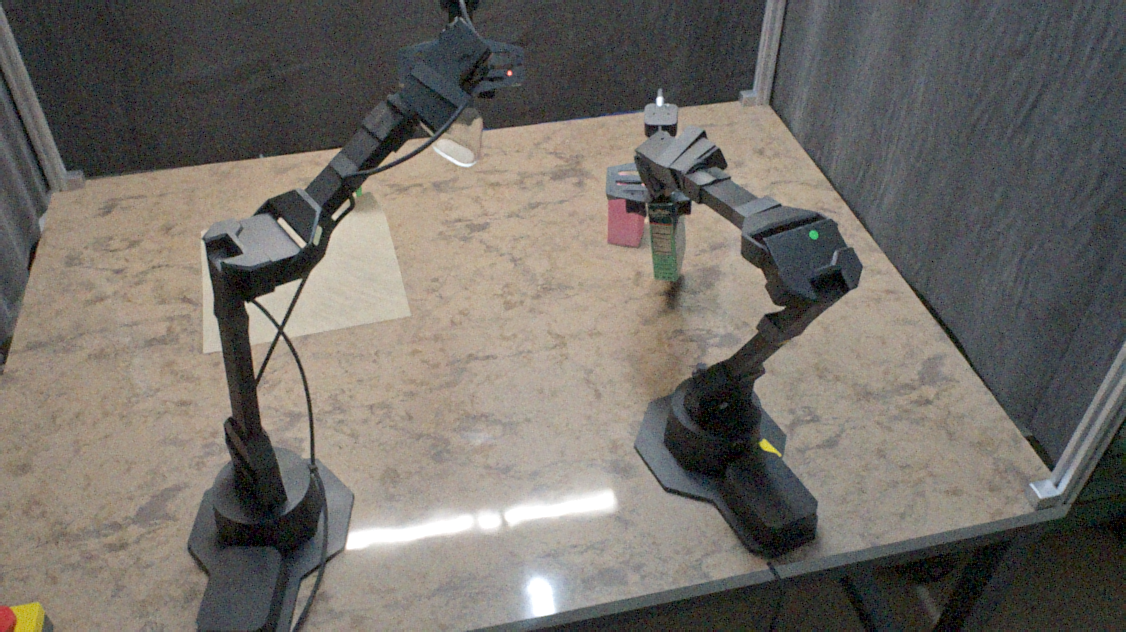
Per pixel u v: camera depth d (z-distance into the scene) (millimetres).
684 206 1382
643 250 1693
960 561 2170
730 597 1262
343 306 1582
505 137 1969
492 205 1793
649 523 1265
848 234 1728
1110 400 1149
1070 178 1216
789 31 1933
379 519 1270
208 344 1515
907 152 1569
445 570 1212
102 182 1853
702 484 1301
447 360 1491
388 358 1494
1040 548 2194
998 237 1387
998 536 1322
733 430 1276
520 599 1182
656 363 1486
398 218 1763
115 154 1848
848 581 1893
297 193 1024
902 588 2119
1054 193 1250
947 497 1295
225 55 1769
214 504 1187
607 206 1791
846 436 1376
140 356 1497
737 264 1664
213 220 1760
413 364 1484
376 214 1757
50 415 1405
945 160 1473
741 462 1272
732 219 1094
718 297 1600
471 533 1254
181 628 1151
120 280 1634
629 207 1395
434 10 1805
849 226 1746
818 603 2093
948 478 1319
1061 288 1258
